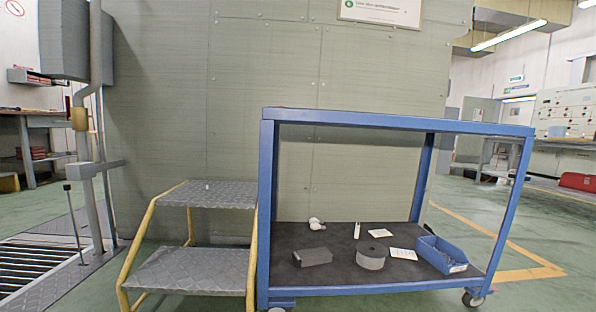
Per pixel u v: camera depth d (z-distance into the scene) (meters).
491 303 0.776
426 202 1.215
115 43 0.942
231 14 0.955
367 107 1.085
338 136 1.104
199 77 1.004
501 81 5.072
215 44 0.977
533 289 0.846
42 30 0.685
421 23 1.015
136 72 0.976
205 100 1.027
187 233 1.153
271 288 0.618
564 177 2.038
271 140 0.529
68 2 0.698
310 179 1.140
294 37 0.996
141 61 0.968
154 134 1.040
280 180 1.127
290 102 1.055
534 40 4.235
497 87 5.189
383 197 1.188
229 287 0.597
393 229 1.050
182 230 1.148
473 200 2.180
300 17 0.979
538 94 3.864
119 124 1.017
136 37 0.944
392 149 1.138
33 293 0.693
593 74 3.269
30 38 2.034
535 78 4.254
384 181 1.170
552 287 0.853
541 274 0.947
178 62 0.983
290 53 1.009
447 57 1.062
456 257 0.759
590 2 2.449
